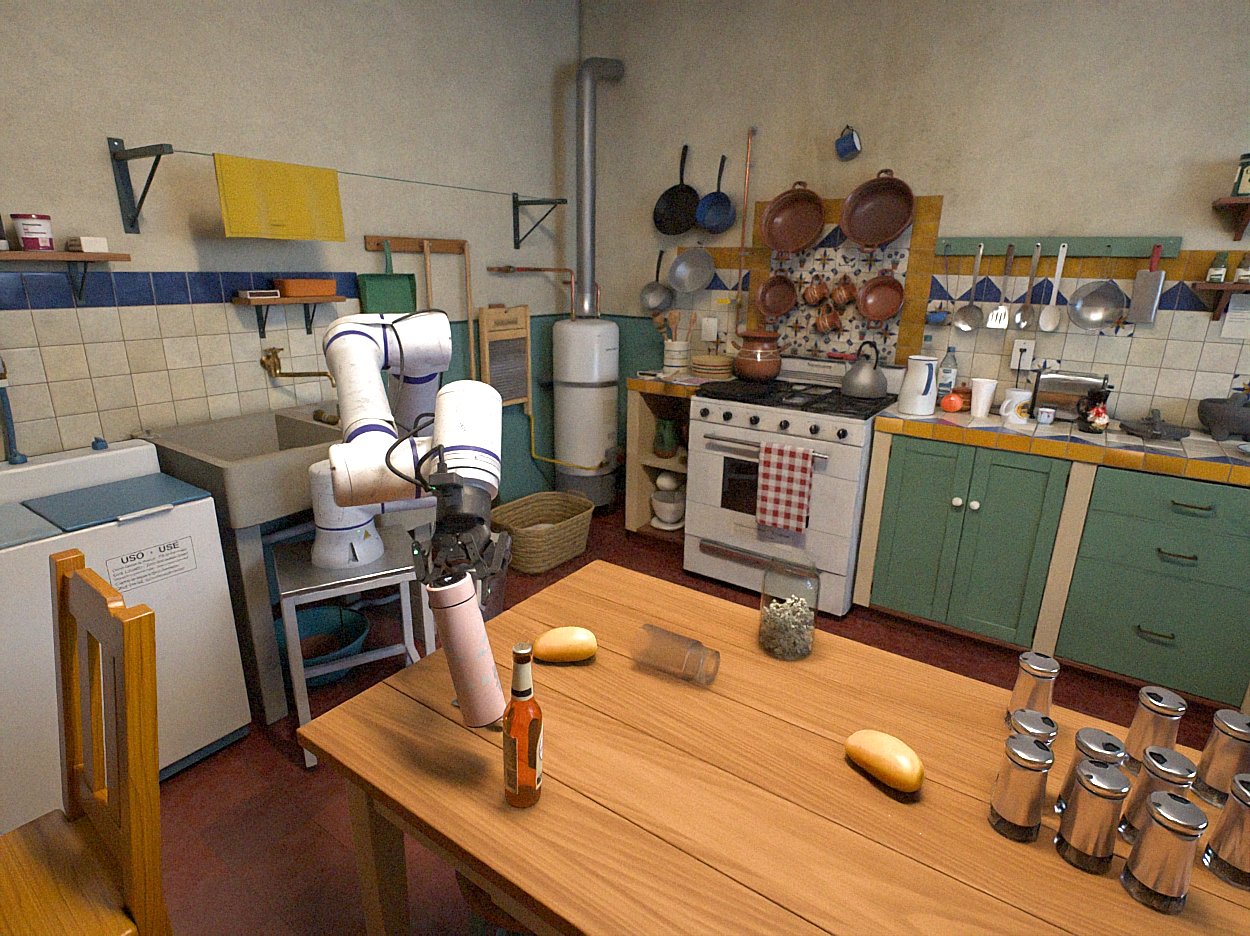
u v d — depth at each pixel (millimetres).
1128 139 2385
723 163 3186
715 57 3139
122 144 1995
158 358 2175
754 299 3301
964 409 2645
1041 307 2644
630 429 3368
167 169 2104
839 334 3108
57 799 1649
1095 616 2319
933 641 2686
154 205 2092
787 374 3213
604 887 758
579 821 846
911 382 2564
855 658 1213
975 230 2711
